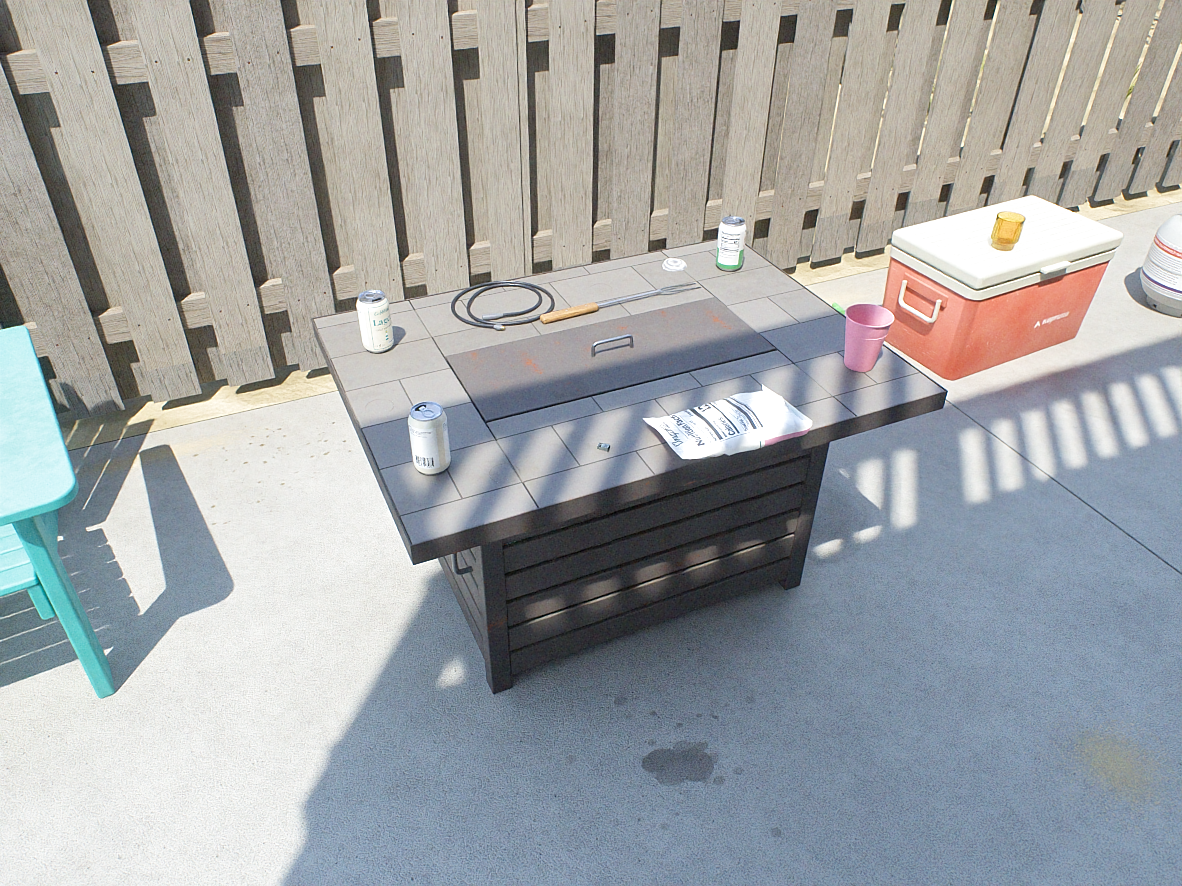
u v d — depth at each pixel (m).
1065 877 1.672
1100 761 1.866
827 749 1.882
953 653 2.087
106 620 2.142
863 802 1.788
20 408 1.854
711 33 2.873
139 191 2.435
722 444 1.599
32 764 1.838
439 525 1.504
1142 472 2.621
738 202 3.282
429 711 1.948
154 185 2.497
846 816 1.764
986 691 2.003
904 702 1.977
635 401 1.797
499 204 2.887
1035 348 3.127
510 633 1.898
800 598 2.218
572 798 1.789
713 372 1.884
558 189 2.952
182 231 2.594
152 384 2.746
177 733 1.899
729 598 2.216
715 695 1.988
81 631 1.848
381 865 1.678
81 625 1.842
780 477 1.987
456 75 2.673
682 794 1.798
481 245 2.983
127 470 2.587
